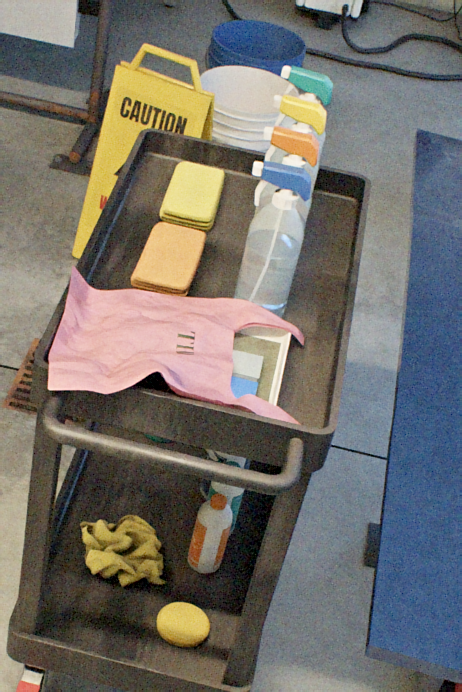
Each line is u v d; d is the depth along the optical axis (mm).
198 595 2348
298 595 2638
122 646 2233
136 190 2247
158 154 2350
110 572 2310
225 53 3816
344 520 2829
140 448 1672
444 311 1918
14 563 2605
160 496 2538
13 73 4314
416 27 5084
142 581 2357
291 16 5006
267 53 4048
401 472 1647
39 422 1704
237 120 3525
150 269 2007
